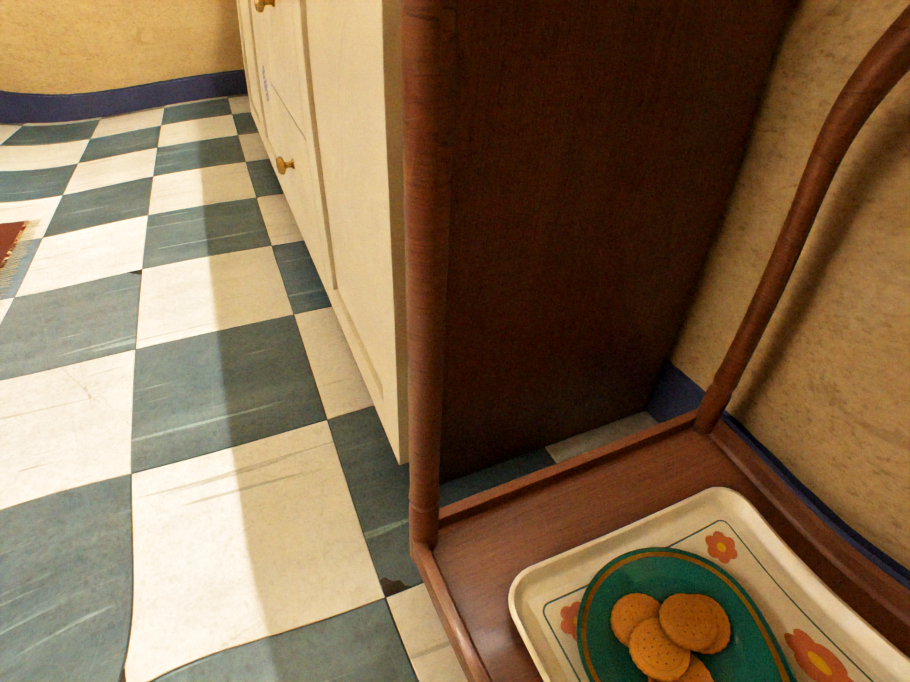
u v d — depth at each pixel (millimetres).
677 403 767
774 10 459
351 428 789
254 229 1291
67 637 531
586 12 387
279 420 798
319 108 642
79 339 929
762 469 570
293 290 1082
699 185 564
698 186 564
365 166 492
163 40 2073
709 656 417
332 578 604
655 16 412
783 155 527
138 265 1142
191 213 1353
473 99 395
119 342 928
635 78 444
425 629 560
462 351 565
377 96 380
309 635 546
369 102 403
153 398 822
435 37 221
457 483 717
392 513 677
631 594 461
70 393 816
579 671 414
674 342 762
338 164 610
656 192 542
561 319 604
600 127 461
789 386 587
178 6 2020
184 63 2170
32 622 545
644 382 782
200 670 504
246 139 1833
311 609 572
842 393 519
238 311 1017
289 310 1026
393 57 353
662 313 687
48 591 565
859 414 505
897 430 478
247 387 852
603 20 397
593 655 413
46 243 1219
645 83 451
